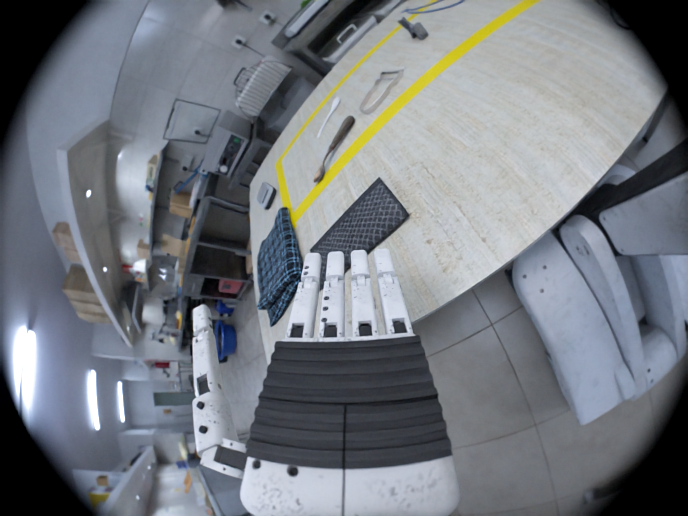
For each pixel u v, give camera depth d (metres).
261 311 0.533
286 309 0.440
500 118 0.184
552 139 0.137
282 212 0.497
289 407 0.062
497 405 0.559
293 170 0.556
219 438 0.052
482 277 0.189
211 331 0.120
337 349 0.088
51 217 0.684
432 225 0.242
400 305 0.120
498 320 0.664
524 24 0.125
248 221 1.909
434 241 0.236
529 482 0.293
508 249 0.173
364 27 0.611
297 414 0.059
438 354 0.809
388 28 0.397
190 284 1.814
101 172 0.863
